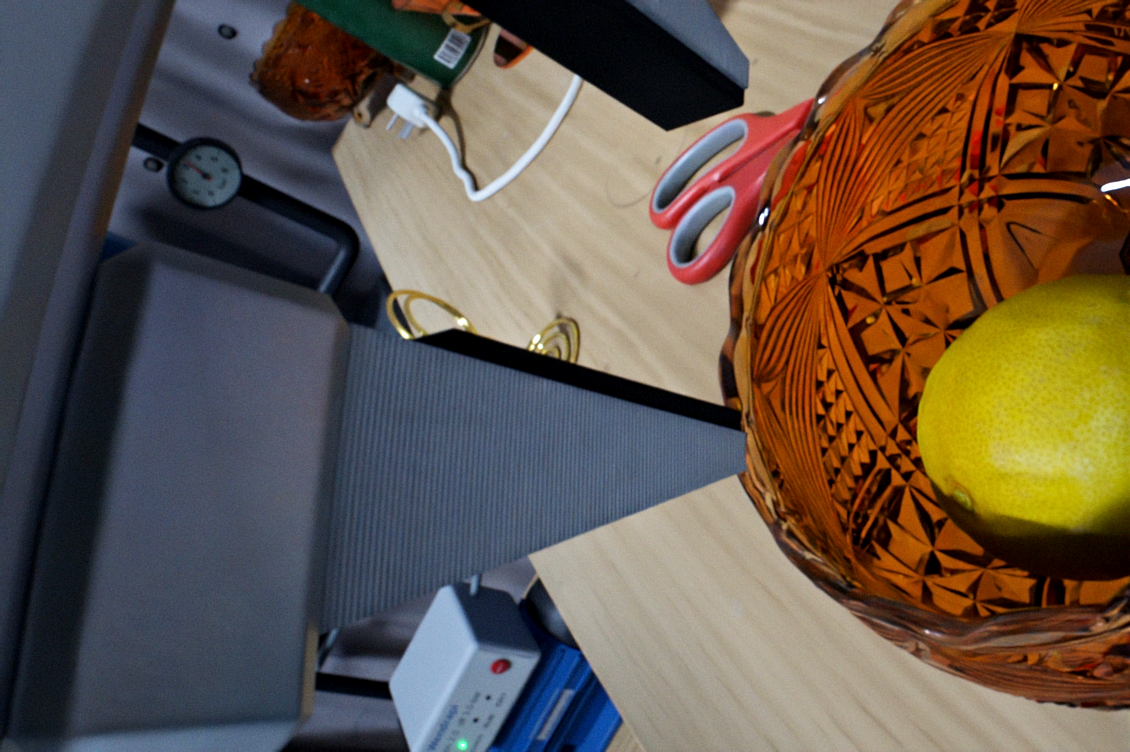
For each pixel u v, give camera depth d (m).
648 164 0.464
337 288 0.891
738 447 0.075
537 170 0.542
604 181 0.484
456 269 0.554
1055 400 0.158
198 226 0.835
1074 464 0.156
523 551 0.052
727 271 0.386
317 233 0.932
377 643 1.106
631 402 0.065
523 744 0.936
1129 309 0.172
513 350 0.056
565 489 0.056
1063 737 0.226
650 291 0.413
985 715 0.240
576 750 1.012
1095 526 0.158
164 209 0.809
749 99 0.434
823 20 0.428
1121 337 0.166
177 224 0.821
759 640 0.294
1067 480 0.156
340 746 1.098
